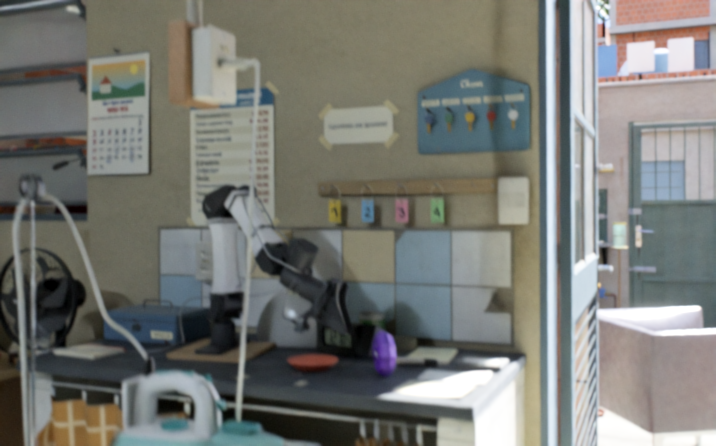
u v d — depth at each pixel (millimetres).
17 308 2098
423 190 2002
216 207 1881
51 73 3771
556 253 2023
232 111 2260
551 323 1934
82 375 1783
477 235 1956
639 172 6303
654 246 6275
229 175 2266
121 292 2440
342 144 2119
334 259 2123
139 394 1090
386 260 2059
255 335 2201
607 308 6419
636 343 3201
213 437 1044
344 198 2117
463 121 1959
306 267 1706
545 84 1887
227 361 1821
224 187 1857
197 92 1213
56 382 1886
